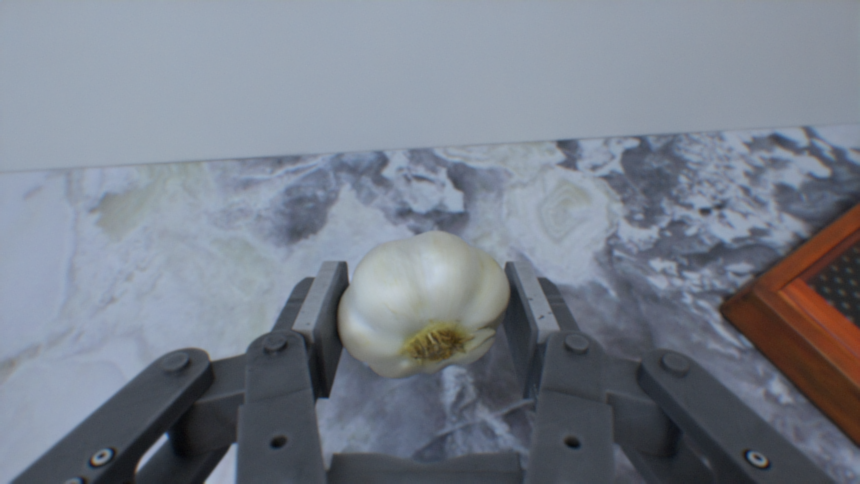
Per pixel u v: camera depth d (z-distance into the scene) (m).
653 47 0.331
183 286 0.321
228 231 0.347
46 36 0.278
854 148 0.413
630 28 0.316
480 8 0.291
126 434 0.072
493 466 0.069
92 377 0.285
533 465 0.062
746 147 0.410
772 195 0.380
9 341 0.296
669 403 0.081
